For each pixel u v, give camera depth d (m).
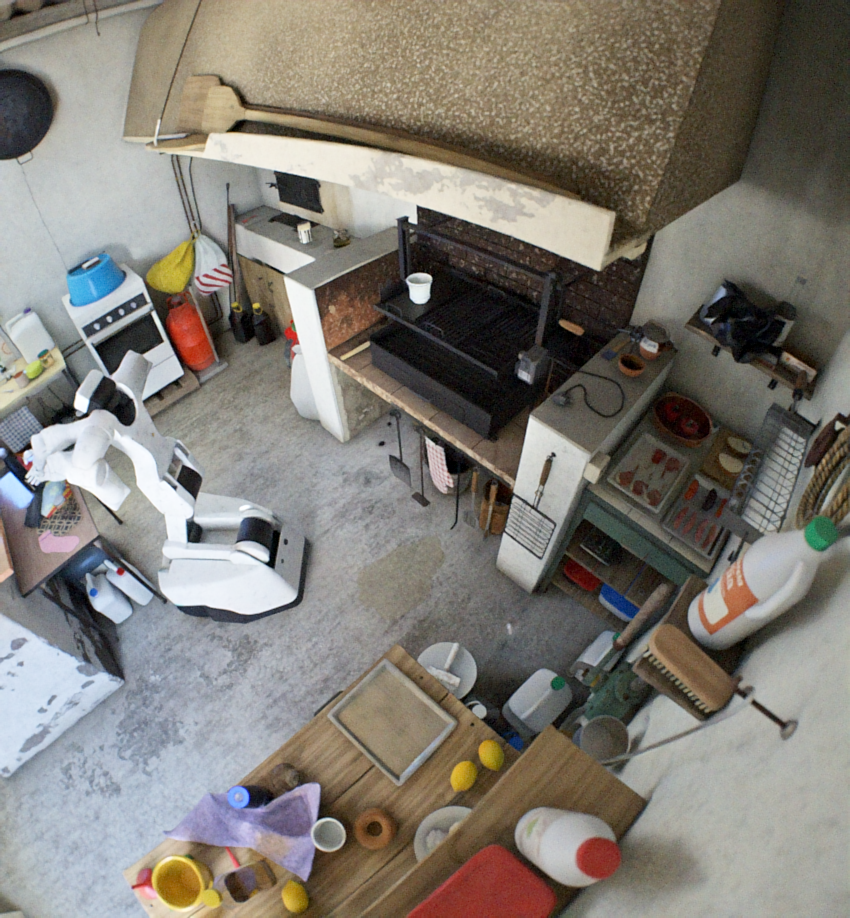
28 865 1.221
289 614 2.115
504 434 1.870
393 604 2.141
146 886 0.736
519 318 1.838
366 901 0.779
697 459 1.540
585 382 1.500
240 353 3.425
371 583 2.213
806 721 0.326
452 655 1.722
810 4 0.587
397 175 0.790
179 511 1.600
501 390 1.879
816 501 0.603
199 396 3.131
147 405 2.944
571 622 2.041
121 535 2.403
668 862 0.351
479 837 0.513
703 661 0.574
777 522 0.883
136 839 1.402
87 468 1.144
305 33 1.001
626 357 1.533
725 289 1.242
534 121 0.719
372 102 0.937
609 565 1.748
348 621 2.091
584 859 0.308
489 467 1.795
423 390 1.974
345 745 1.026
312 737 1.038
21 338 2.199
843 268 0.974
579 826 0.362
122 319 2.484
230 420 2.958
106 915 1.154
